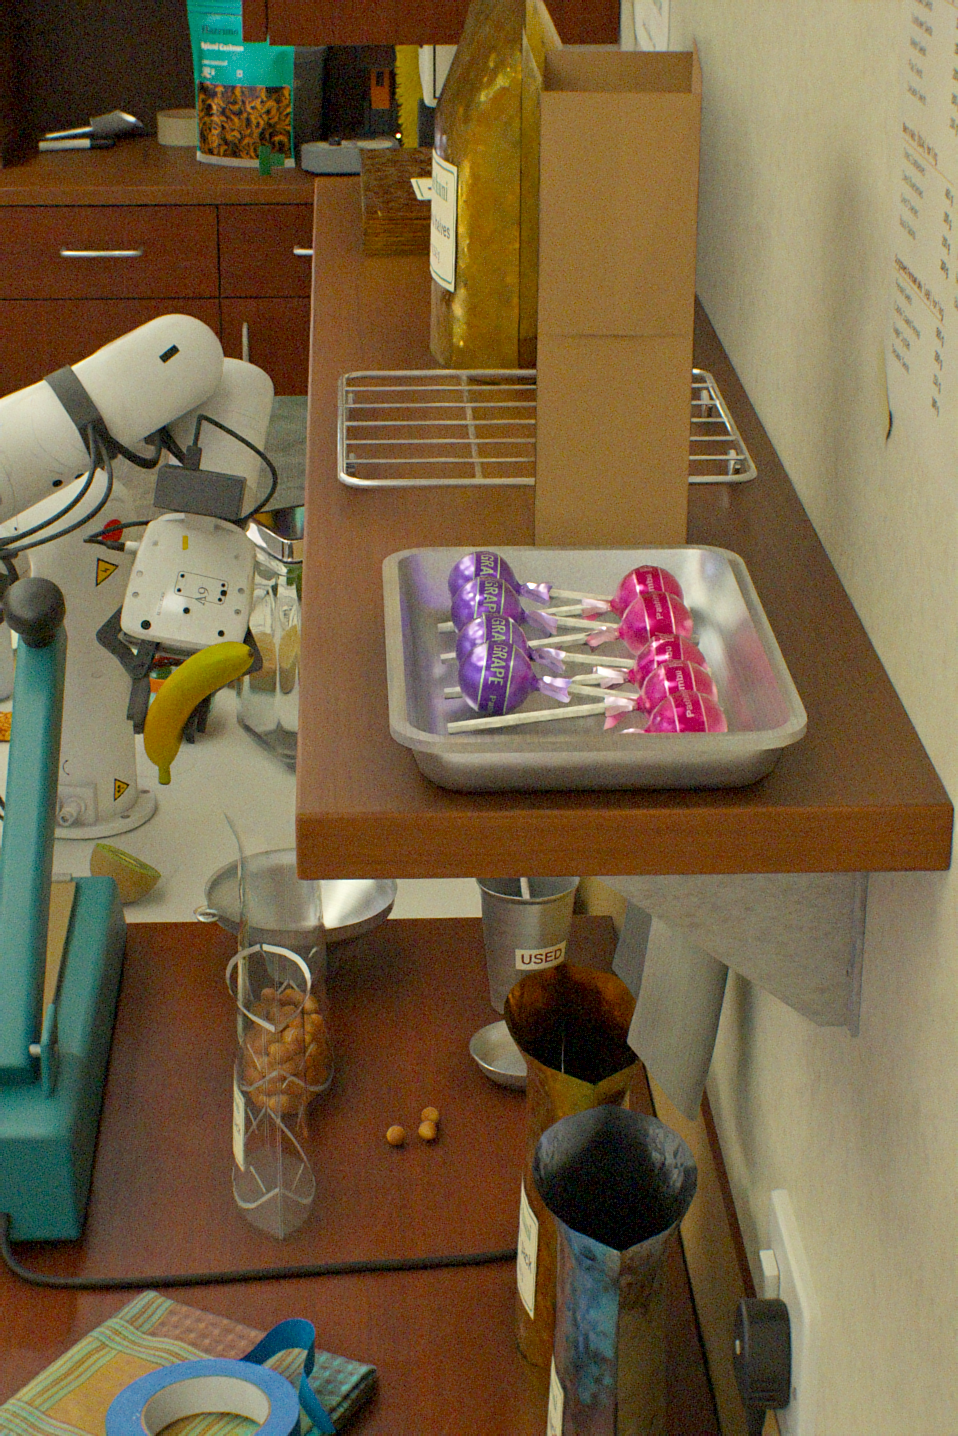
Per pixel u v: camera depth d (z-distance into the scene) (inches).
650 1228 57.33
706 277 61.70
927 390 38.26
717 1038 61.53
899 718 39.79
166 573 88.82
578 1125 57.26
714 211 60.23
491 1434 60.99
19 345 188.25
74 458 85.77
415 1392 62.39
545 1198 54.96
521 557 43.53
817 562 46.06
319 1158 71.58
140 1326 63.85
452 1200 69.74
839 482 45.40
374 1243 67.95
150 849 94.52
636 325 42.67
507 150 54.21
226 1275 66.31
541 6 60.31
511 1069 75.76
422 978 80.75
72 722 94.15
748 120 55.02
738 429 53.20
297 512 100.40
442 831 36.86
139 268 186.61
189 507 85.70
